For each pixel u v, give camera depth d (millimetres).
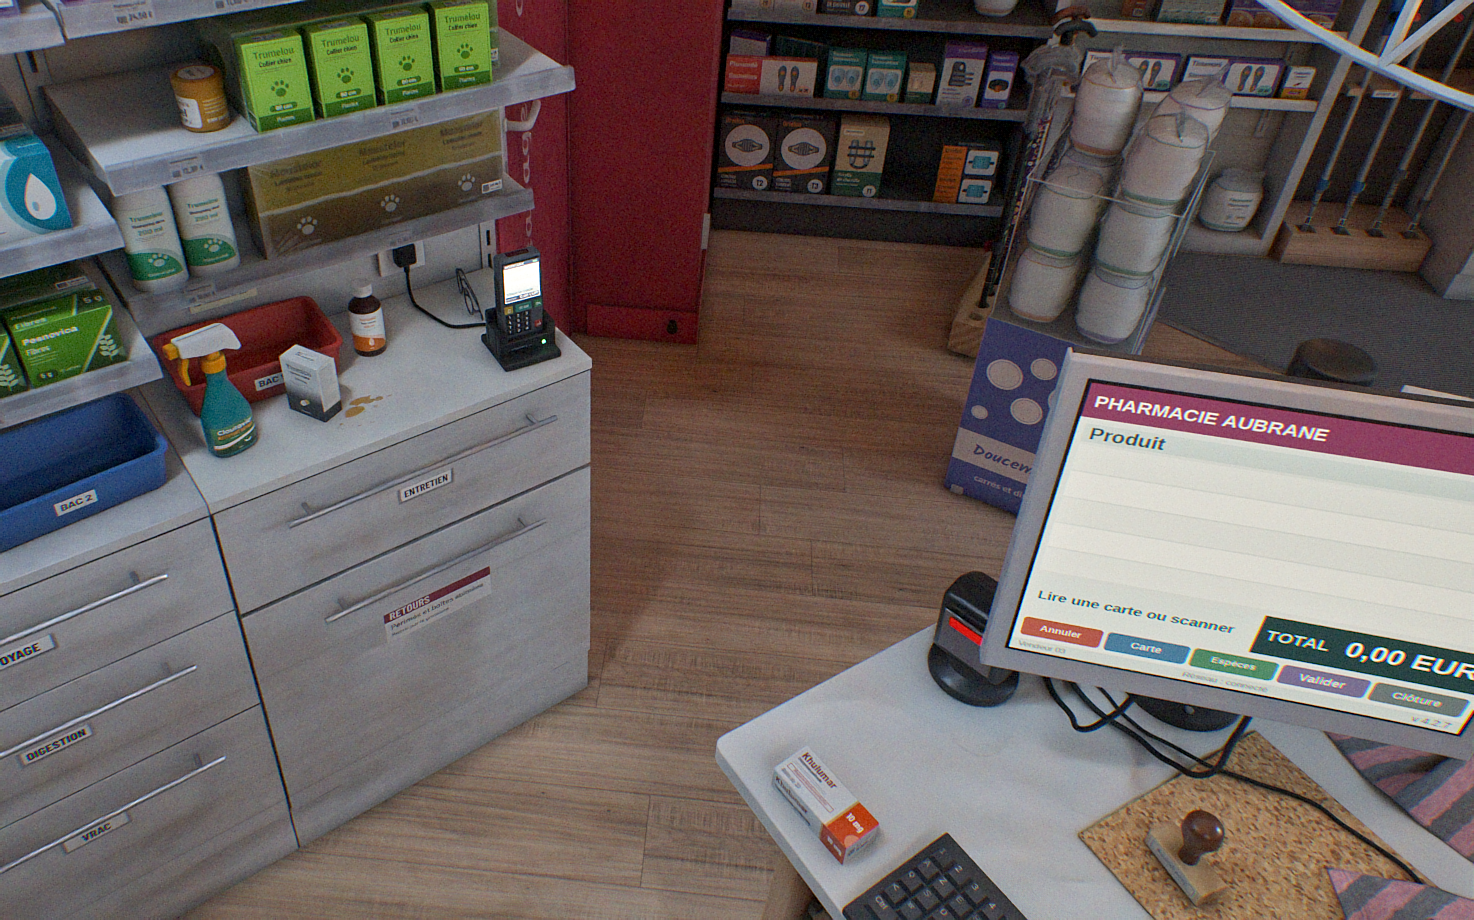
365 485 1709
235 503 1581
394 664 1966
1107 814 1063
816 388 3268
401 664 1977
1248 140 3919
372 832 2123
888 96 3647
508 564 2009
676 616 2559
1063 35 3191
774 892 1299
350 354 1843
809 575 2675
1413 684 932
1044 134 3444
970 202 3849
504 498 1911
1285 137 3831
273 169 1570
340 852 2091
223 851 1971
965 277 3793
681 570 2673
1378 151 3923
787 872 1264
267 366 1697
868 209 3900
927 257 3892
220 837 1930
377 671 1948
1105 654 981
